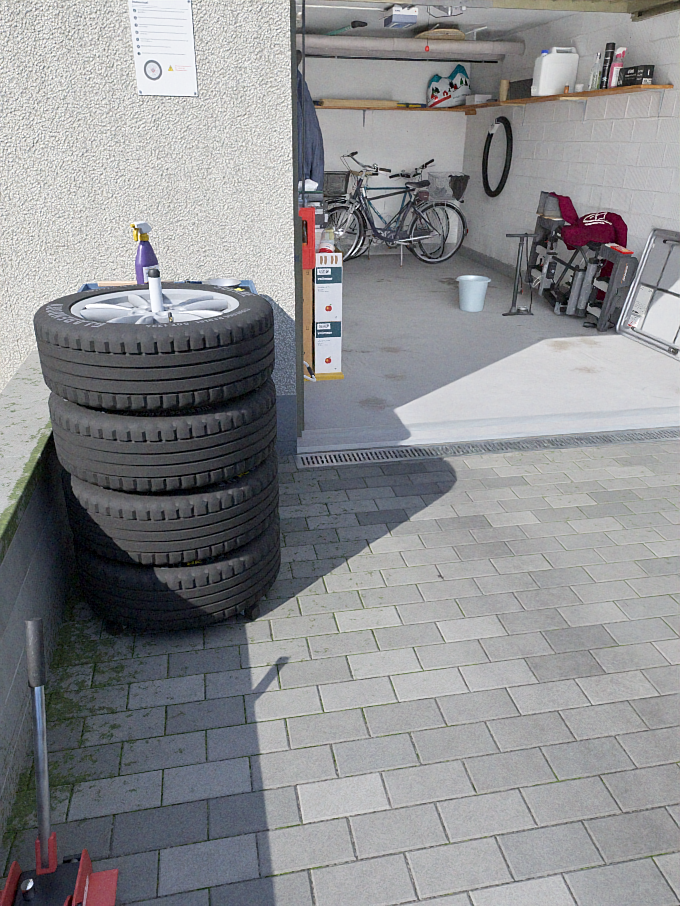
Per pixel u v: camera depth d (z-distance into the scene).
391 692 1.831
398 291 6.657
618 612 2.154
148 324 1.652
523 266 7.104
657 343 4.819
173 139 2.557
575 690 1.848
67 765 1.611
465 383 4.160
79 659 1.934
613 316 5.607
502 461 3.154
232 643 2.000
